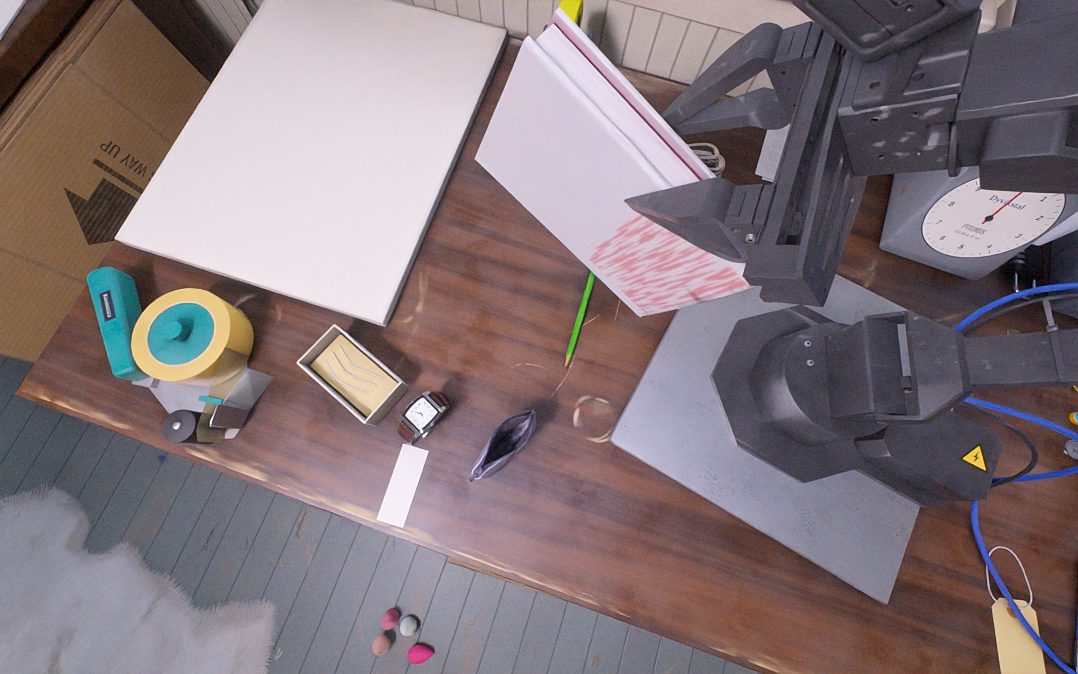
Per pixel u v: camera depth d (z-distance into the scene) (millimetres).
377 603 1159
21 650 1094
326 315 589
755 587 509
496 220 629
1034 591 511
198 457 540
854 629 498
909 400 502
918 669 489
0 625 1111
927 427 494
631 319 592
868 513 520
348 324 586
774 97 248
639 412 549
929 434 492
